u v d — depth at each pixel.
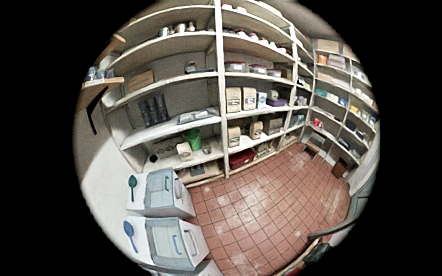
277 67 1.003
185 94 0.817
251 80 1.003
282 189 0.964
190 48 0.485
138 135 0.551
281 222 0.609
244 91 0.700
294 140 1.671
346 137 0.656
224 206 0.878
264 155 1.397
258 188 1.039
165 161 0.831
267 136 1.144
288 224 0.559
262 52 0.623
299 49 0.581
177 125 0.628
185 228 0.341
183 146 0.753
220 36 0.348
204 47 0.521
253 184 1.097
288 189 0.943
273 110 0.870
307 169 1.129
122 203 0.245
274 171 1.229
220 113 0.683
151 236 0.270
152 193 0.674
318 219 0.422
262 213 0.757
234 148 0.979
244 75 0.570
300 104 1.131
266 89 1.156
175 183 0.596
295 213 0.642
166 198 0.664
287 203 0.786
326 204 0.522
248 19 0.295
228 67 0.564
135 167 0.569
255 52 0.655
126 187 0.376
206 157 0.883
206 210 0.831
